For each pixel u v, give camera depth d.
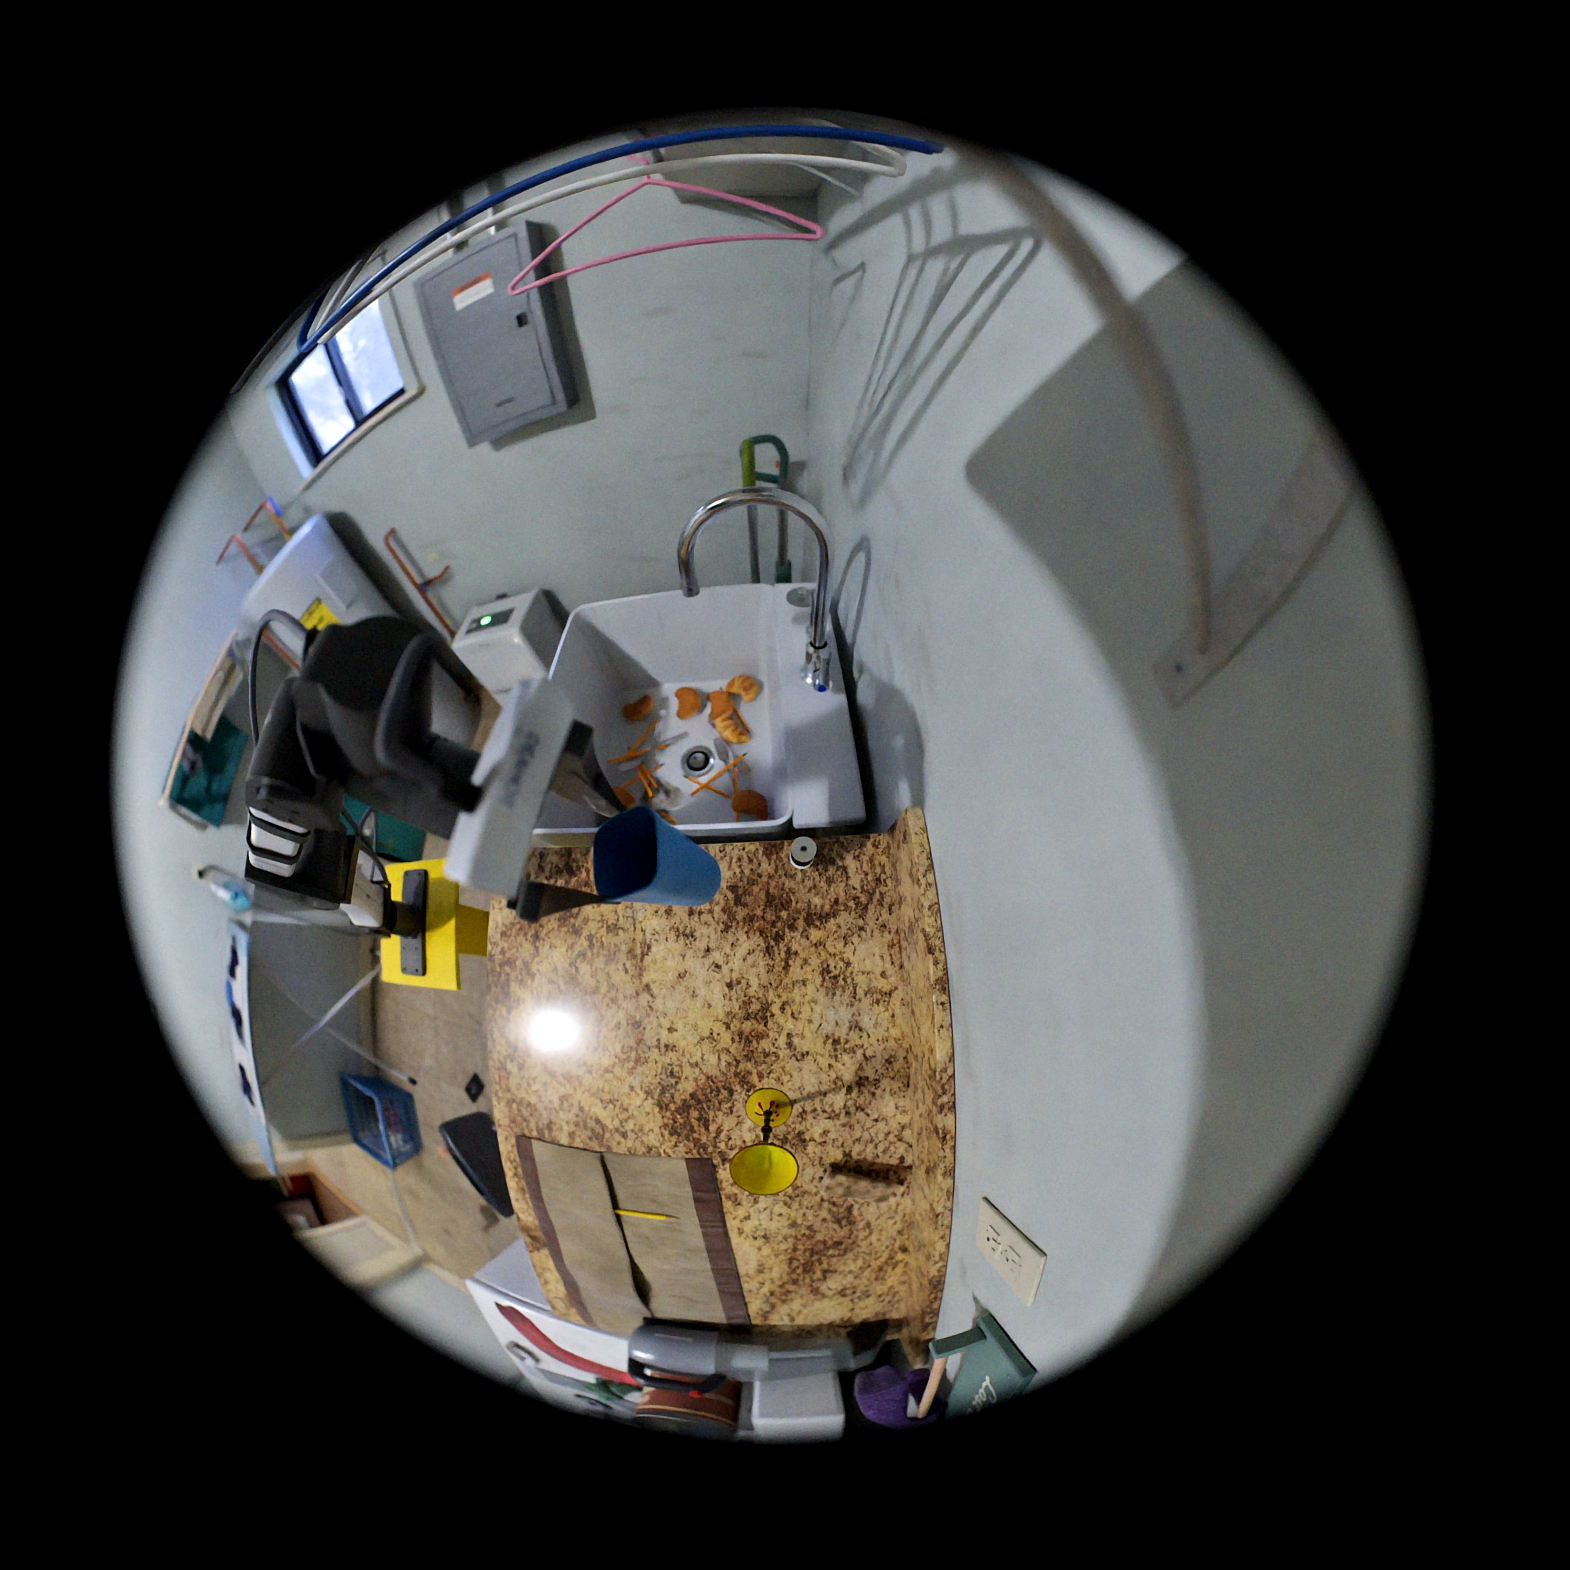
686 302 0.496
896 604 0.448
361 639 0.099
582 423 0.787
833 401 0.560
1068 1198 0.096
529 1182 0.276
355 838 0.270
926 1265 0.186
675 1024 0.408
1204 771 0.091
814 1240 0.264
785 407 0.834
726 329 0.590
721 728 0.958
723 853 0.503
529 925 0.455
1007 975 0.238
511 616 1.201
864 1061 0.386
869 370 0.347
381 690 0.103
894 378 0.289
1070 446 0.120
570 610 1.487
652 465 0.975
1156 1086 0.082
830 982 0.431
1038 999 0.195
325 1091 0.516
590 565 1.299
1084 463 0.116
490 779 0.124
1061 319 0.069
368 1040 0.926
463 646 1.179
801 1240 0.265
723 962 0.443
